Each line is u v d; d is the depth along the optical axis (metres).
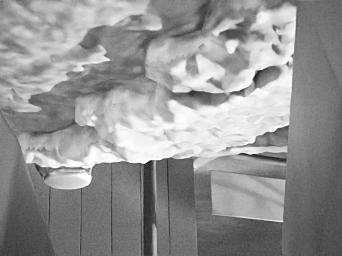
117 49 0.130
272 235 4.625
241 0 0.113
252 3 0.112
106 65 0.136
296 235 0.118
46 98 0.152
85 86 0.146
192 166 3.151
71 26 0.124
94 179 2.910
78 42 0.129
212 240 4.711
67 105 0.157
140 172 3.021
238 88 0.129
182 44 0.126
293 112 0.110
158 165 3.072
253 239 4.714
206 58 0.126
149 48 0.129
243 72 0.126
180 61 0.126
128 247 2.880
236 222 4.297
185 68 0.127
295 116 0.108
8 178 0.070
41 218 0.080
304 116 0.100
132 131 0.155
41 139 0.169
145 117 0.145
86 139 0.164
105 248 2.832
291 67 0.127
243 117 0.151
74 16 0.122
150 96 0.143
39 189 2.786
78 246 2.783
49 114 0.161
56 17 0.122
